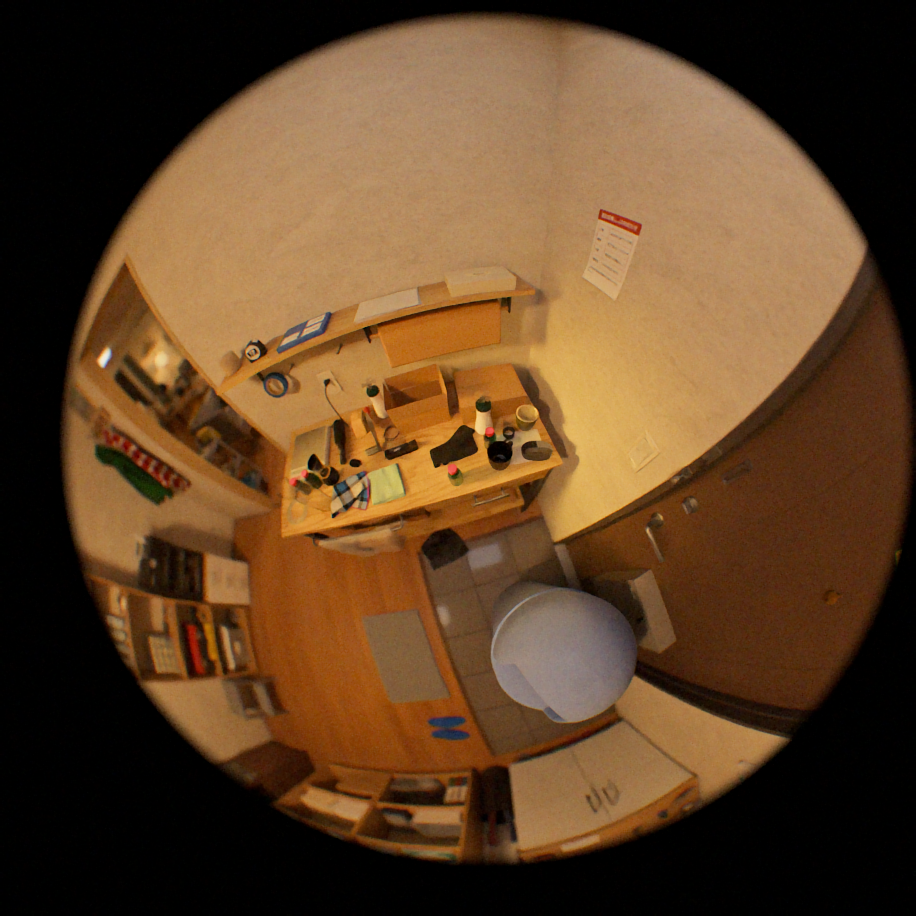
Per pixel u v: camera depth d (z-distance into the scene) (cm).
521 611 59.9
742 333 21.0
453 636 114.5
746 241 12.6
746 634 21.4
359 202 36.7
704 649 33.6
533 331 97.4
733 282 18.6
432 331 68.4
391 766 46.0
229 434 145.4
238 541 130.8
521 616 56.3
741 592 27.1
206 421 120.3
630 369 51.2
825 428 11.1
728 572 32.2
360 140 21.0
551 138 30.0
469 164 36.1
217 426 131.0
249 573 117.6
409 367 93.8
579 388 77.2
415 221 47.6
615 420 62.9
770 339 16.4
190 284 23.3
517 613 60.7
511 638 49.8
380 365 87.5
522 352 106.8
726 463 34.0
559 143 30.3
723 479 34.4
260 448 185.8
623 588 67.9
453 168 36.3
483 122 24.6
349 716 69.6
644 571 64.4
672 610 51.2
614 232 36.5
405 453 87.9
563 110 19.5
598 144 22.4
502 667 51.4
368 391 84.5
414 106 16.5
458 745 66.0
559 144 30.6
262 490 153.4
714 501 37.9
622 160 21.5
